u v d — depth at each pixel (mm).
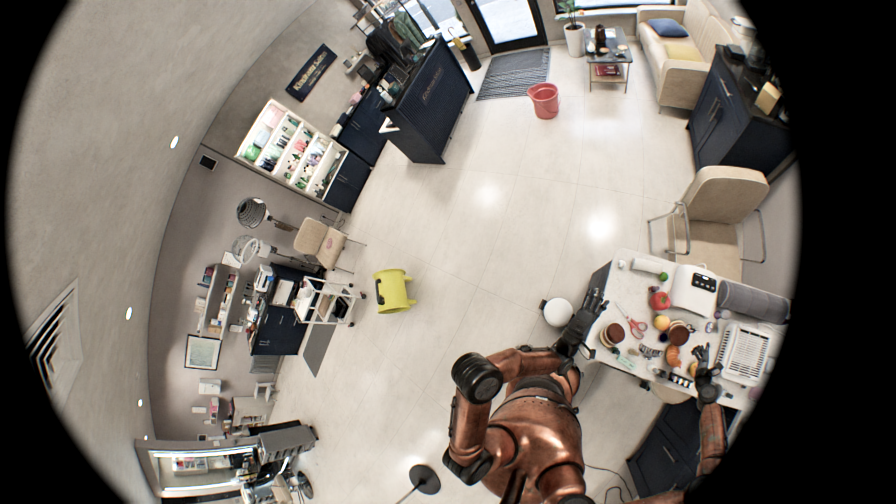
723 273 326
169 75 583
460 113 2705
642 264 533
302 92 2628
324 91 2887
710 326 243
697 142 644
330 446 1848
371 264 2713
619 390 710
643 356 417
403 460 1323
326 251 2687
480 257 1830
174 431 1502
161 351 1650
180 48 529
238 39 1106
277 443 1592
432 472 1113
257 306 2559
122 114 379
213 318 2315
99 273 456
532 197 1704
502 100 2328
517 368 353
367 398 1905
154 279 1642
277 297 2660
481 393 318
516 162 1928
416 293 2112
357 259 2938
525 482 278
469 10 2172
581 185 1430
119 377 559
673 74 632
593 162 1402
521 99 2139
